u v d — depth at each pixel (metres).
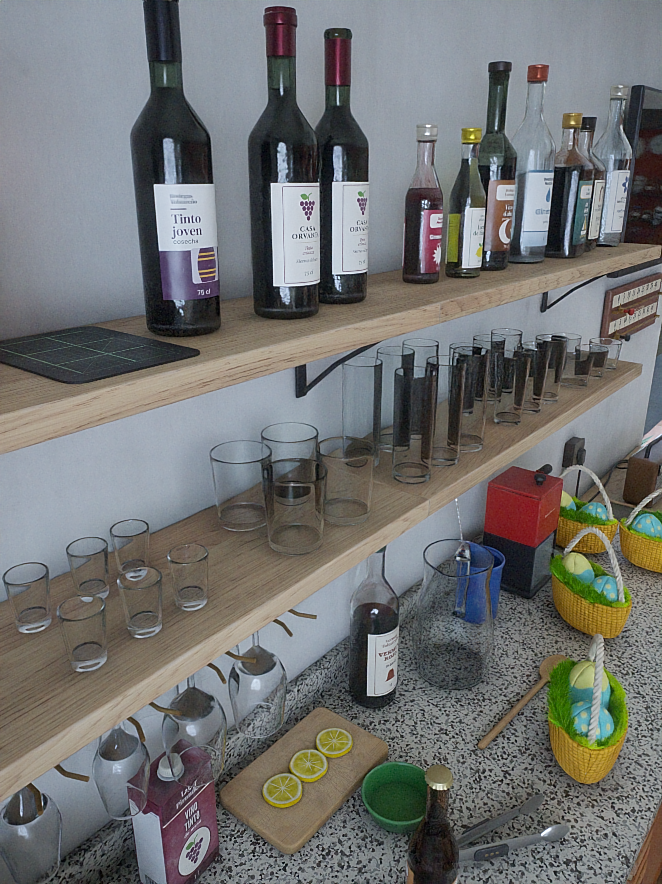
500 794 1.047
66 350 0.628
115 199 0.742
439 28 1.117
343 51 0.781
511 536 1.509
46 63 0.656
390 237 1.140
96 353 0.618
